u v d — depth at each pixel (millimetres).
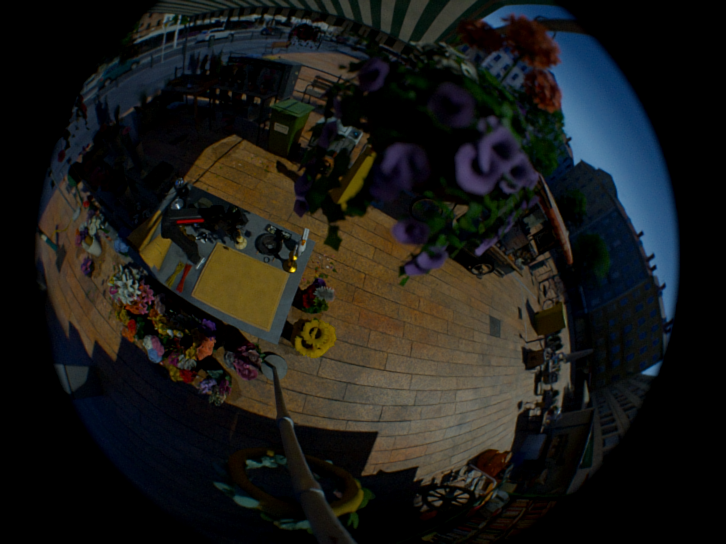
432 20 580
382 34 1167
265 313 890
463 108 112
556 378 2970
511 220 247
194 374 860
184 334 710
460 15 369
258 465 187
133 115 929
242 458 176
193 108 1734
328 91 200
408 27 839
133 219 787
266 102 2142
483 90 115
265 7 669
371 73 147
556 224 1558
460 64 169
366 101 166
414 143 191
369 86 153
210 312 763
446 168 195
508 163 131
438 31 709
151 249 586
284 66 1548
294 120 1939
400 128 191
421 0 367
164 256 682
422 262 269
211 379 921
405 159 157
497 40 73
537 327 4560
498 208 306
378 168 179
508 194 3988
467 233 2992
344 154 208
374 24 1000
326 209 276
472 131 130
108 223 624
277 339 877
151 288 834
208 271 821
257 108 1920
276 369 1293
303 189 289
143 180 745
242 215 806
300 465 189
